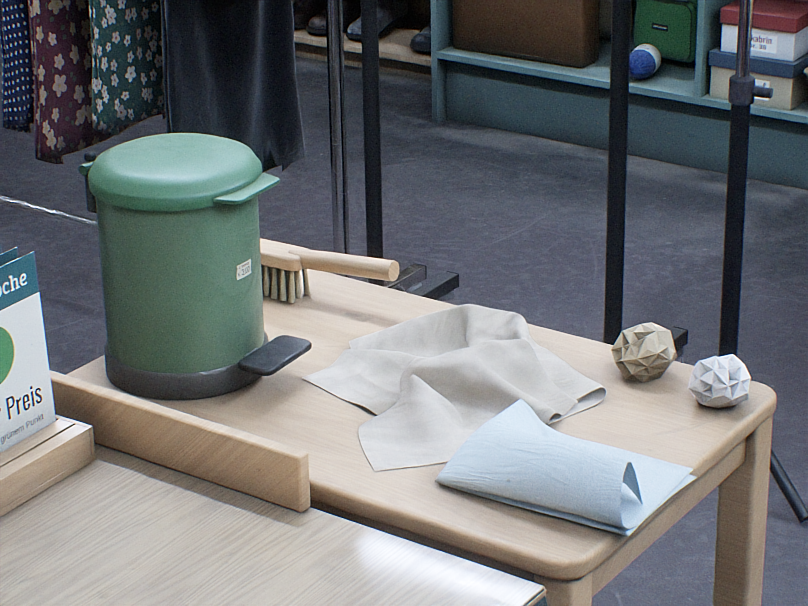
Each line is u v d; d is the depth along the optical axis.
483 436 1.908
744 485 2.107
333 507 1.943
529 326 2.252
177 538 1.846
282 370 2.156
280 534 1.849
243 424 2.038
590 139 5.161
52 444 1.943
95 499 1.918
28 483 1.913
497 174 4.988
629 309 4.194
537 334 2.232
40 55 3.857
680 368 2.143
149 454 1.982
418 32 5.926
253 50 3.878
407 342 2.184
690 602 3.129
